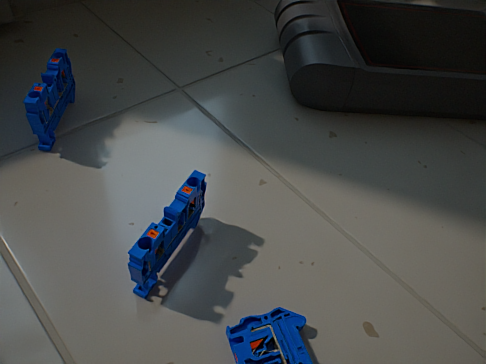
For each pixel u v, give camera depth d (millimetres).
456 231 234
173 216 177
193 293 189
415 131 291
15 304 175
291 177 246
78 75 285
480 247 228
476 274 216
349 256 213
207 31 346
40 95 217
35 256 191
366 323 190
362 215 233
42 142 234
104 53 306
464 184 261
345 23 309
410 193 249
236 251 207
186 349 172
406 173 261
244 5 387
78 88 276
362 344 183
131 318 178
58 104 240
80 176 226
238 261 203
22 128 245
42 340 167
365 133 282
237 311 186
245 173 243
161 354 169
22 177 220
